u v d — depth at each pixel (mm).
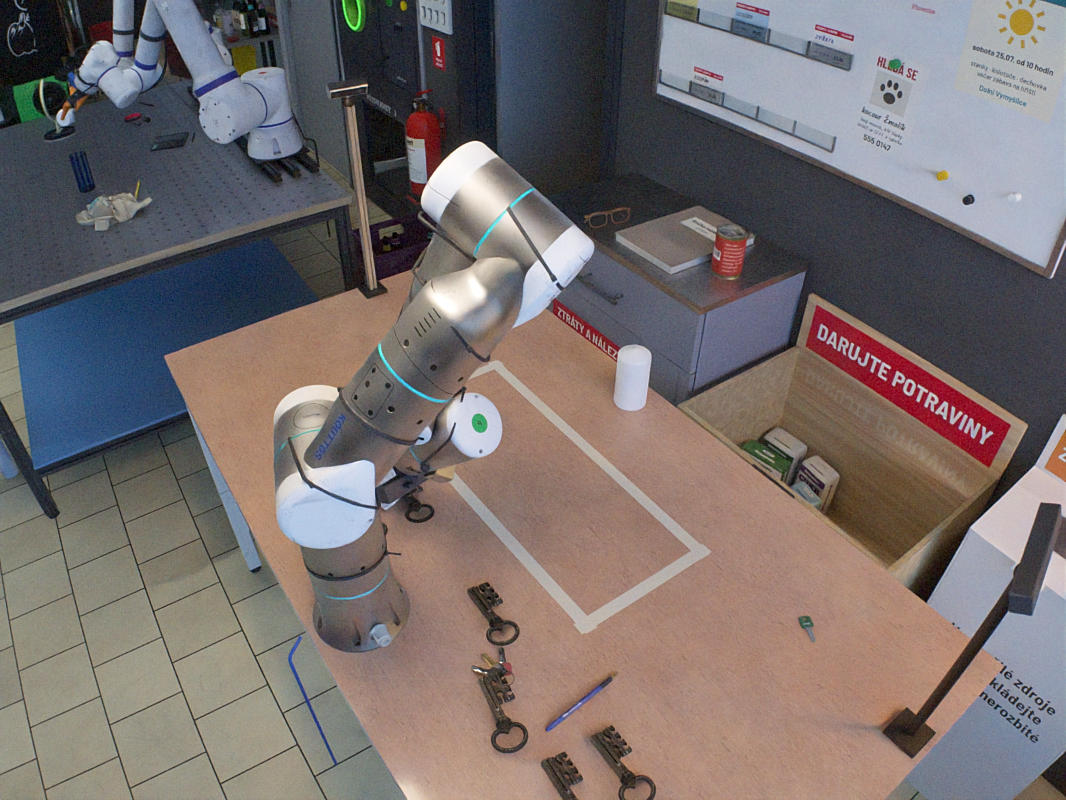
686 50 1899
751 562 1305
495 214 774
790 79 1671
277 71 2485
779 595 1249
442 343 800
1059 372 1390
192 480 2547
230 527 2388
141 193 2468
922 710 990
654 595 1251
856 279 1749
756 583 1269
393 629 1177
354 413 843
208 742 1814
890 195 1565
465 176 774
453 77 2964
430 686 1115
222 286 3104
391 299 1953
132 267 2113
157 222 2286
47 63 5153
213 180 2535
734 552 1322
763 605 1233
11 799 1629
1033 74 1208
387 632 1146
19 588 2149
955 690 1095
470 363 826
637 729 1064
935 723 1053
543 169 3313
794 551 1323
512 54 2898
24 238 2230
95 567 2234
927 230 1540
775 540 1343
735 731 1058
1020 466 1538
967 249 1476
